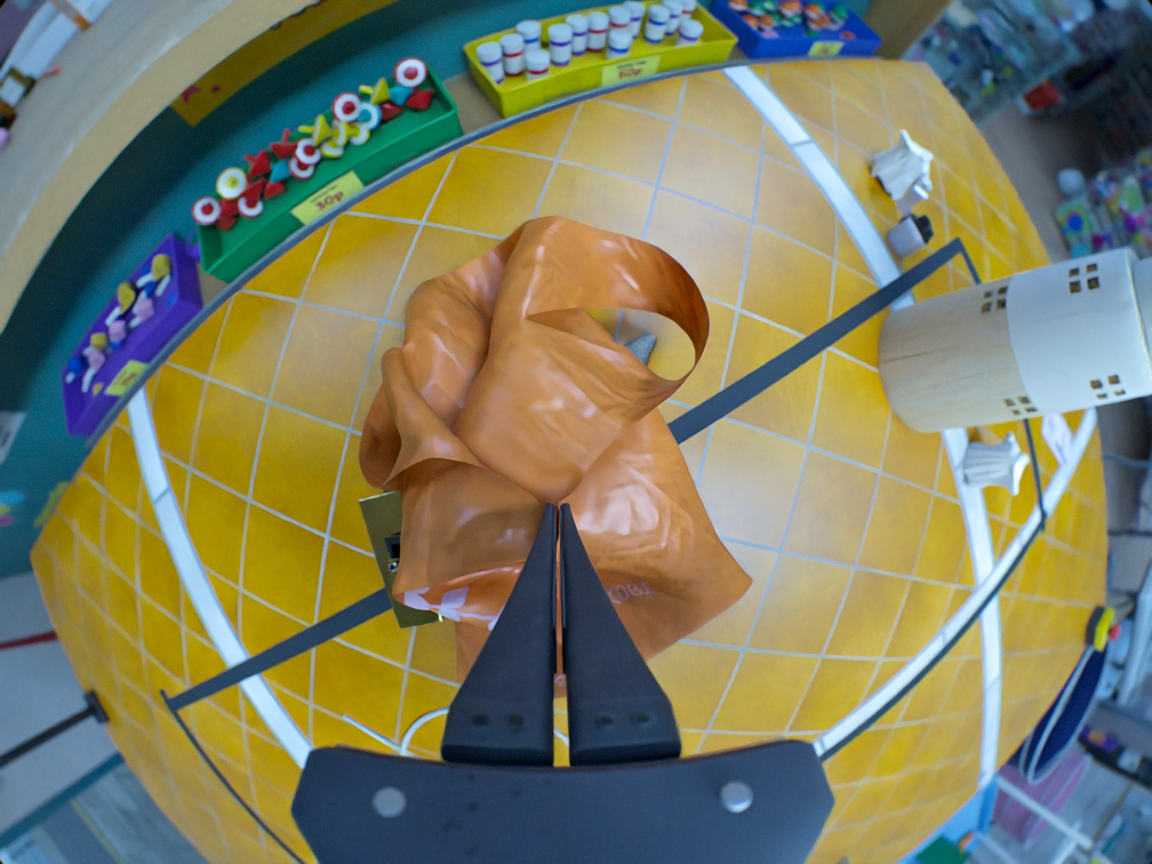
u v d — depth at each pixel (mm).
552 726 76
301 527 302
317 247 310
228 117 259
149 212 277
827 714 319
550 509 179
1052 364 150
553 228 237
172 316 337
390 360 200
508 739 68
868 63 351
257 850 276
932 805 324
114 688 273
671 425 319
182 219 328
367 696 300
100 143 110
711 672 315
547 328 218
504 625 103
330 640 300
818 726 318
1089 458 356
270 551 300
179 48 103
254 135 306
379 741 298
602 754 68
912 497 329
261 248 362
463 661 264
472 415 207
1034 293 156
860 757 320
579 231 251
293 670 297
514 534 182
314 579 301
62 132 90
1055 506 346
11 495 317
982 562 333
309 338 307
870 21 426
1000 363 194
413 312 247
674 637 281
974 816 472
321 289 309
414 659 304
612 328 319
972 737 330
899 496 328
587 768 59
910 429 330
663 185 325
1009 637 335
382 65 326
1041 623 341
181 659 287
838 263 331
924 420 300
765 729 315
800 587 320
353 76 318
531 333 212
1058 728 539
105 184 195
